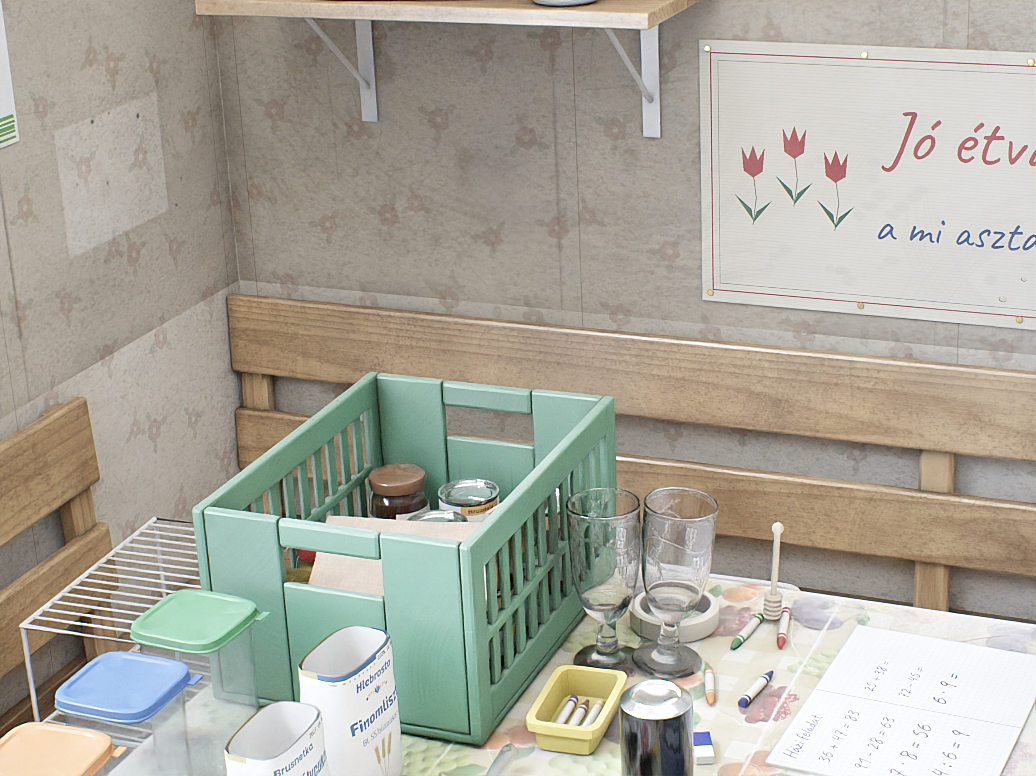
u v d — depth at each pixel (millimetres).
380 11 2443
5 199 2466
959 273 2553
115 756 1644
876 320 2624
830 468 2725
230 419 3026
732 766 1868
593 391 2773
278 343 2958
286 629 1954
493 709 1929
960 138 2492
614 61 2644
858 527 2674
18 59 2461
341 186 2879
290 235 2943
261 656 1976
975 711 1934
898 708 1946
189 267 2876
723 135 2616
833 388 2629
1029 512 2572
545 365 2791
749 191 2629
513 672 1971
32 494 2497
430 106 2777
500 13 2381
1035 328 2538
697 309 2722
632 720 1752
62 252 2588
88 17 2587
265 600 1950
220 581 1963
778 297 2665
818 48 2525
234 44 2868
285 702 1721
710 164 2638
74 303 2624
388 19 2443
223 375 2994
